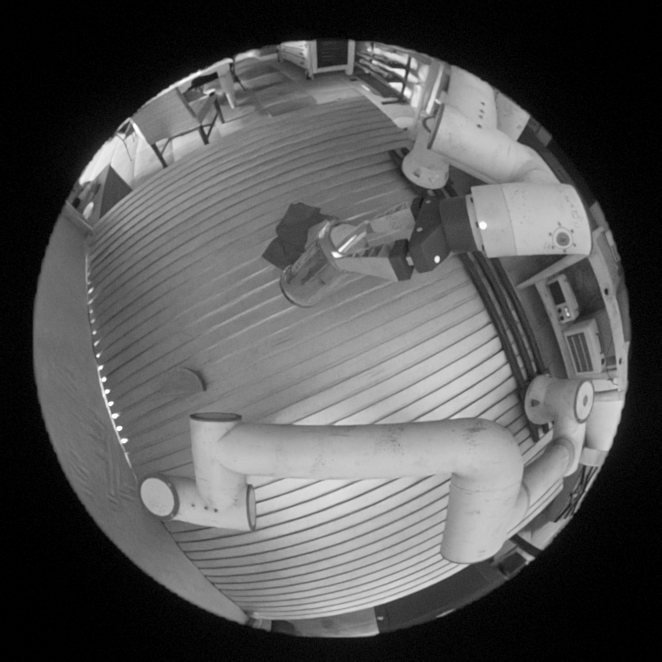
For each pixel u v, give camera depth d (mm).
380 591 611
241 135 812
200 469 340
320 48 1260
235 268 743
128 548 371
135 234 773
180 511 319
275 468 336
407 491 665
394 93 1632
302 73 1824
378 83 1657
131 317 737
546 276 1193
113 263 750
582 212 151
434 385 701
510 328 715
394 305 727
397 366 707
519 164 222
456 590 739
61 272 559
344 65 1641
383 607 841
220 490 336
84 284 727
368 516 656
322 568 630
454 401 695
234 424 368
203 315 724
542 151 1737
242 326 720
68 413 466
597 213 1503
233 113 1724
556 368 1450
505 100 291
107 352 711
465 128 220
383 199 768
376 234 753
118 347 713
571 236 176
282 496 664
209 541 637
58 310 531
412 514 655
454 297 730
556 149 1560
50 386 409
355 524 663
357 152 794
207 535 640
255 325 731
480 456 309
